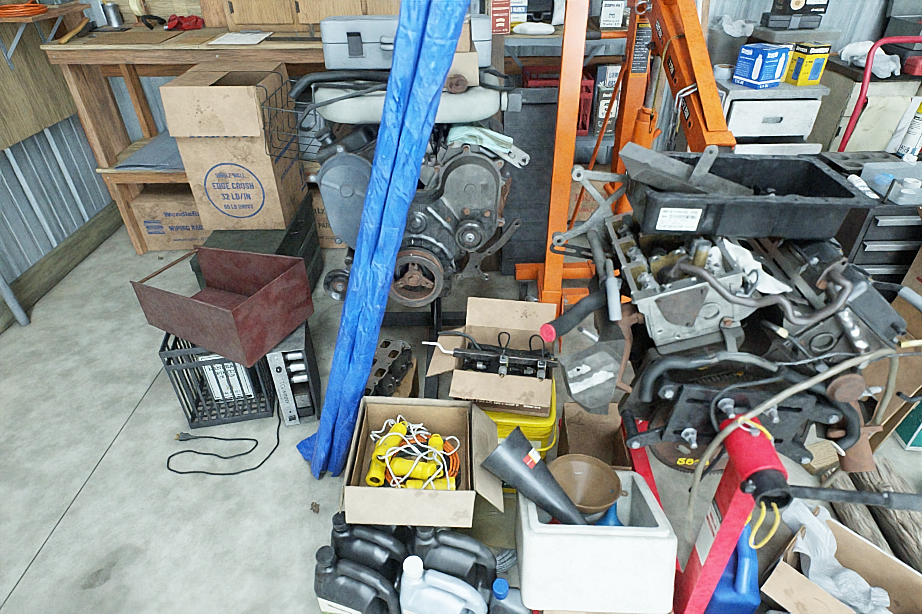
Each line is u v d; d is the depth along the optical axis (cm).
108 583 162.2
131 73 309.2
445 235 151.4
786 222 111.1
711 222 111.7
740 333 108.8
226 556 168.5
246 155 224.3
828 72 302.7
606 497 145.5
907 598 147.6
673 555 124.9
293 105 249.6
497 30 259.6
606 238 141.2
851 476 183.5
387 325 244.0
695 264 109.7
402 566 143.6
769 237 124.0
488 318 175.0
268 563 166.5
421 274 153.7
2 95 258.8
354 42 150.8
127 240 333.4
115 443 205.1
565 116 190.4
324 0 267.4
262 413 213.0
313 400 207.0
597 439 180.0
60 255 296.4
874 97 241.1
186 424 212.3
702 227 112.4
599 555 125.0
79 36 268.2
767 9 300.7
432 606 132.7
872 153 223.4
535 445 168.9
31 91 275.8
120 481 191.3
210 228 243.3
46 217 292.1
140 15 288.5
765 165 124.4
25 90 272.2
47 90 286.2
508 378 155.9
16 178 275.5
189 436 204.9
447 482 140.6
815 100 261.0
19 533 175.7
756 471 95.7
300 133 287.1
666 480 189.4
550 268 219.6
